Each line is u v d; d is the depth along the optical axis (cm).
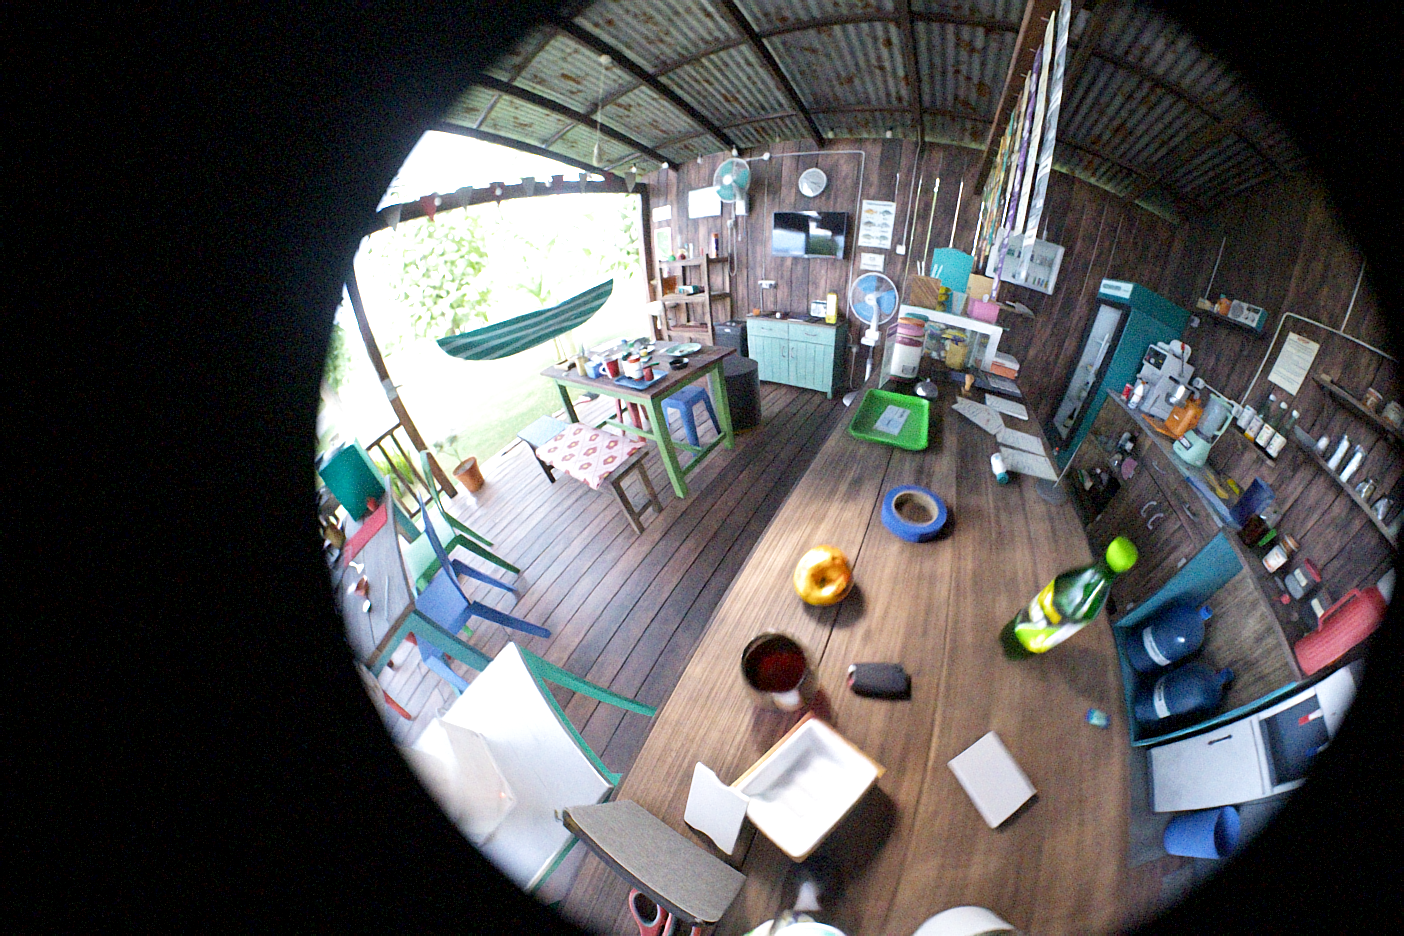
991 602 39.5
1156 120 53.7
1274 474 64.0
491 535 105.4
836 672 30.4
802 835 14.0
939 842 15.3
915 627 36.0
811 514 49.8
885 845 15.2
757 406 221.4
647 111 104.8
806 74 95.8
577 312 204.1
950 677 30.7
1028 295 207.4
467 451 151.7
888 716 26.7
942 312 116.0
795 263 241.1
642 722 70.8
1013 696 28.4
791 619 35.1
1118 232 149.1
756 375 207.6
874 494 55.4
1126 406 152.5
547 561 108.8
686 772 18.3
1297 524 47.1
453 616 41.0
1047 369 238.8
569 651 80.6
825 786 18.8
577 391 257.5
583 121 82.6
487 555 79.2
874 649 33.2
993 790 19.0
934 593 40.3
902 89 104.8
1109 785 16.9
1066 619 23.3
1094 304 187.1
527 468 155.8
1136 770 58.2
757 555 42.1
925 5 39.9
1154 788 46.9
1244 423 81.8
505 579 90.9
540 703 19.8
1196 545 80.6
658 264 228.0
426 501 86.9
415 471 77.2
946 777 21.1
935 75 87.9
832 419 252.9
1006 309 209.9
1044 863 11.3
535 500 136.2
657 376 127.5
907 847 15.1
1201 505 82.7
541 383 271.0
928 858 13.9
